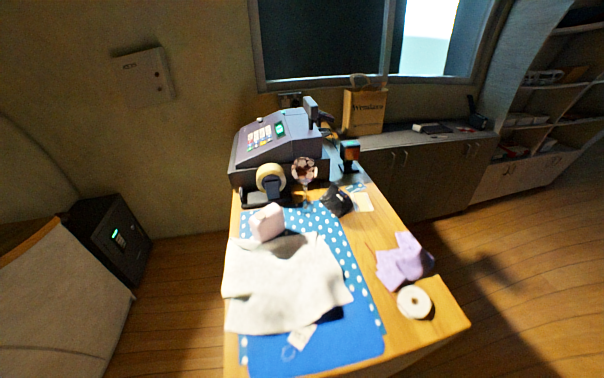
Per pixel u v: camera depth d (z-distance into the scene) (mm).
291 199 823
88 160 1282
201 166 1514
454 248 1617
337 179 934
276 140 843
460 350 1033
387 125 1548
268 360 410
